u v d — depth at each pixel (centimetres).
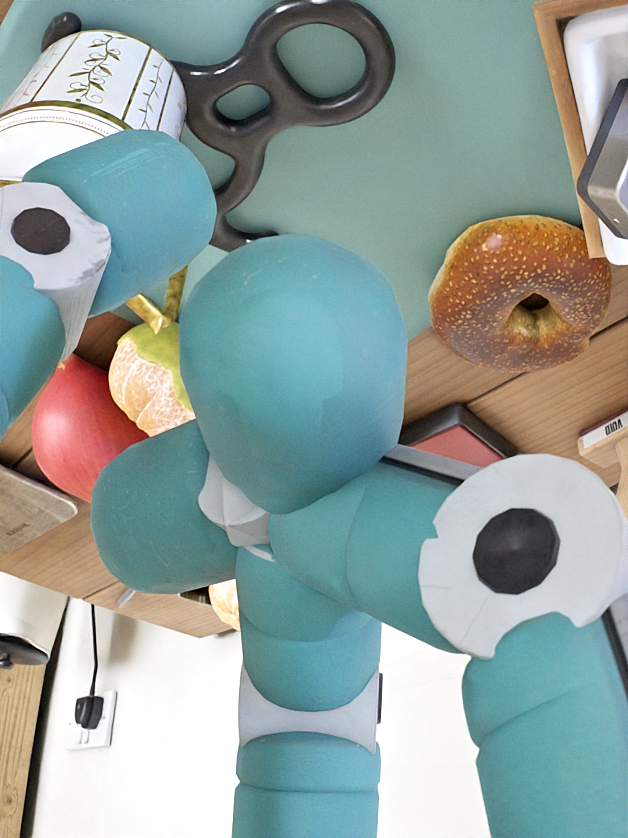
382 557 5.4
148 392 36.4
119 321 40.7
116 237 6.8
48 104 21.0
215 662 88.0
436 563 5.0
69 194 6.7
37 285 6.1
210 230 8.1
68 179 6.7
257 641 7.2
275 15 24.5
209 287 5.2
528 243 31.4
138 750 93.0
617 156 22.5
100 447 40.4
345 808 7.0
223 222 33.3
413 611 5.3
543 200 32.1
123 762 94.7
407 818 56.8
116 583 74.5
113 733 99.9
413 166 31.2
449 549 5.0
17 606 89.9
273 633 7.0
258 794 7.2
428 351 41.6
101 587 75.6
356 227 34.3
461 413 44.9
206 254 36.2
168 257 7.6
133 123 22.2
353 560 5.6
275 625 6.9
